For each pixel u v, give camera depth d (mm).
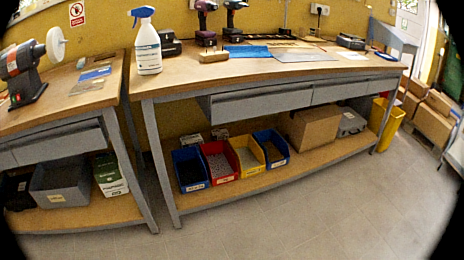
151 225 1070
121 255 979
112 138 723
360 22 1653
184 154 1309
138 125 1451
